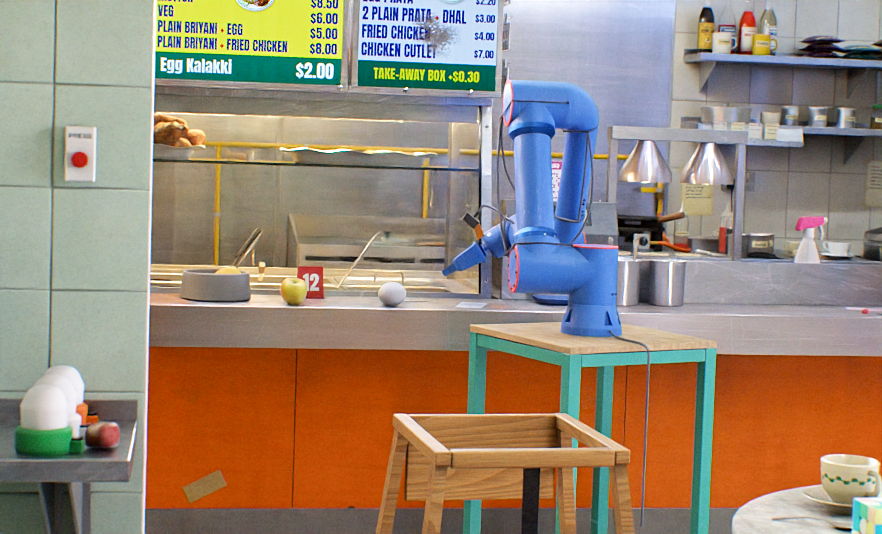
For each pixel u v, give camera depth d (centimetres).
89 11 235.7
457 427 310.5
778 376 458.8
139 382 240.5
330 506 441.7
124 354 239.9
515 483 313.9
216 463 436.1
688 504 457.4
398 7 444.4
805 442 461.4
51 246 237.4
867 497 247.1
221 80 438.5
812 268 467.8
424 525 276.0
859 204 739.0
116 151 237.7
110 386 239.9
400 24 444.8
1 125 234.9
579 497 452.3
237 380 435.4
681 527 457.1
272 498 439.1
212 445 435.6
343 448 441.1
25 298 237.1
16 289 237.0
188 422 434.2
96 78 236.5
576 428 302.1
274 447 438.2
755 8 725.0
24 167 235.8
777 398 459.2
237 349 434.8
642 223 700.8
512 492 313.9
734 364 456.6
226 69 438.5
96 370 239.4
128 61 237.0
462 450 275.3
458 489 311.4
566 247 390.1
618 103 718.8
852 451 463.8
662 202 722.6
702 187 726.7
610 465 280.2
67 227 237.4
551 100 398.1
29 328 237.5
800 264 467.2
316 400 439.1
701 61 710.9
